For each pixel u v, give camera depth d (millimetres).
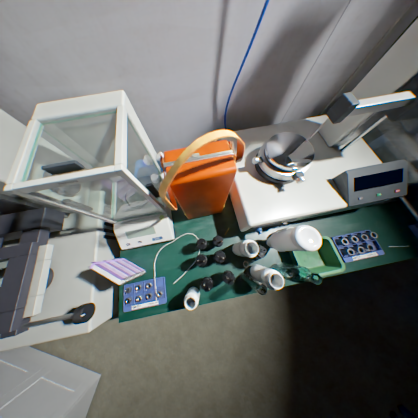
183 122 500
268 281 339
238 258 471
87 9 251
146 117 457
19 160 226
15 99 350
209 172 253
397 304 1040
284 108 527
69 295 424
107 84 357
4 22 248
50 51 289
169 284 451
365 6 316
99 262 355
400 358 934
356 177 376
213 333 1019
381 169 378
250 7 285
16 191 213
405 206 512
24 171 227
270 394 896
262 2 282
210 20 291
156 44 308
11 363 877
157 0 257
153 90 389
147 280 451
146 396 914
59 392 796
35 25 256
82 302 416
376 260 453
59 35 272
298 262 415
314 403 875
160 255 484
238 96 451
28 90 339
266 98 476
